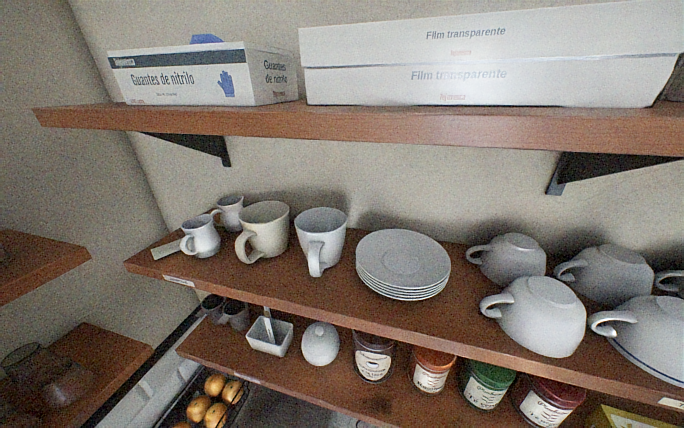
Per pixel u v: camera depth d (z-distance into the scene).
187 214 0.701
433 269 0.375
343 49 0.248
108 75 0.550
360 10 0.364
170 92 0.311
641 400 0.266
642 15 0.182
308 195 0.549
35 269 0.347
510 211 0.439
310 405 0.725
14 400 0.434
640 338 0.274
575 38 0.198
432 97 0.248
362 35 0.238
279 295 0.380
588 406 0.479
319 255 0.370
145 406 0.762
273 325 0.620
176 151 0.599
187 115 0.261
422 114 0.196
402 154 0.446
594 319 0.301
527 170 0.400
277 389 0.529
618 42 0.192
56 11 0.479
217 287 0.405
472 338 0.311
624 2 0.182
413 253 0.423
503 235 0.405
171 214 0.722
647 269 0.335
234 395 0.857
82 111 0.303
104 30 0.500
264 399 0.741
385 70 0.248
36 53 0.461
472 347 0.302
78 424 0.416
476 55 0.220
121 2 0.462
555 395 0.401
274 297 0.376
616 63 0.199
